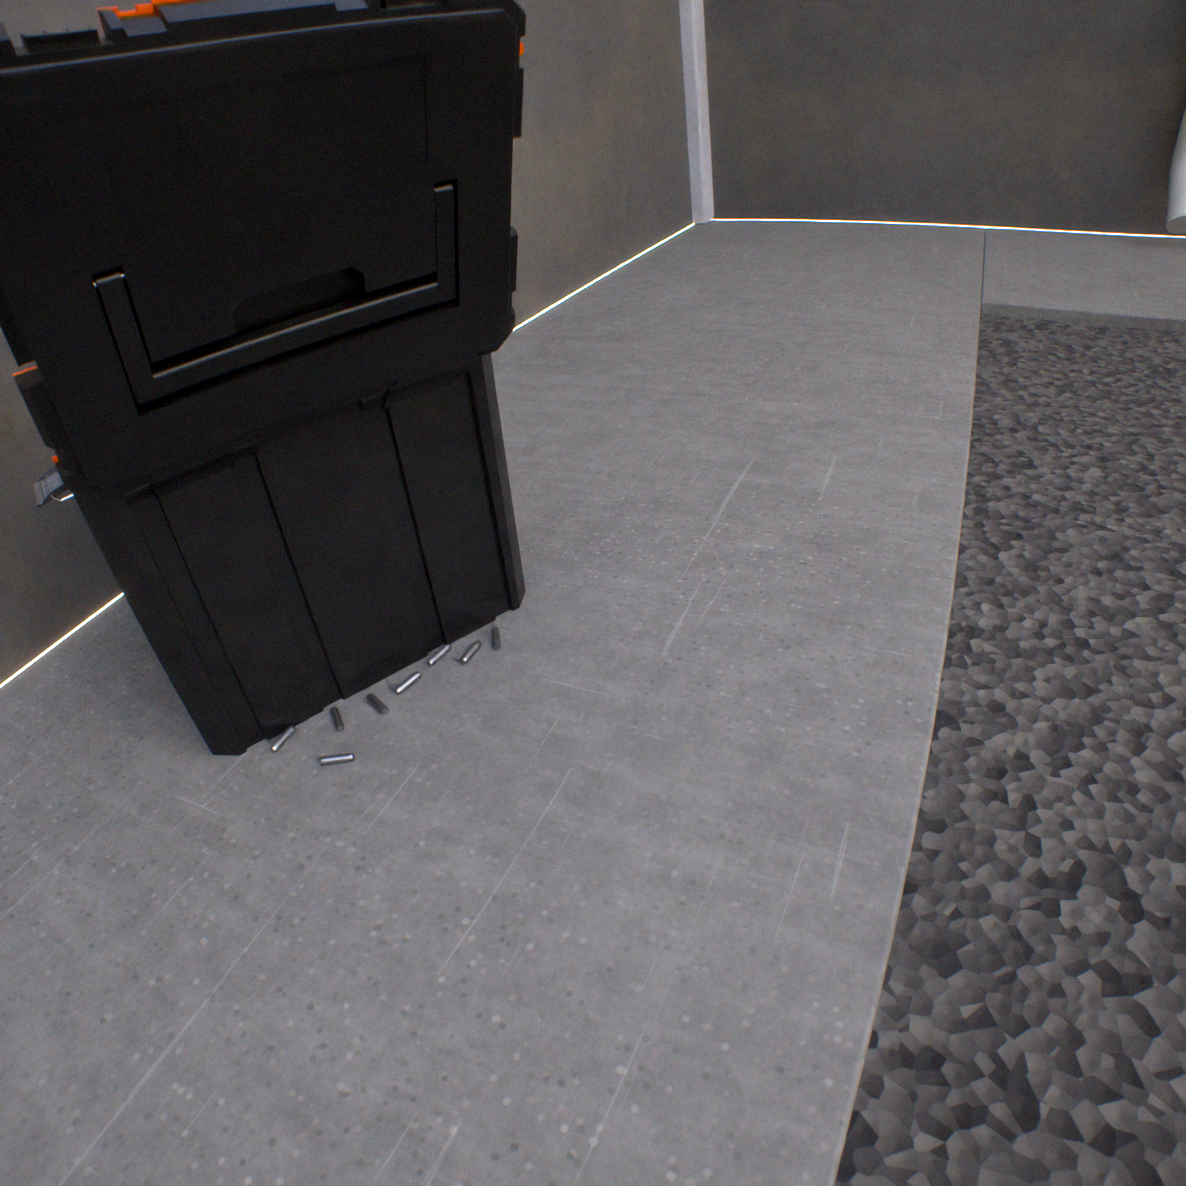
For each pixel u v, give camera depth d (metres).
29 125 0.348
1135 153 2.047
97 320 0.436
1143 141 2.022
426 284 0.583
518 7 0.473
